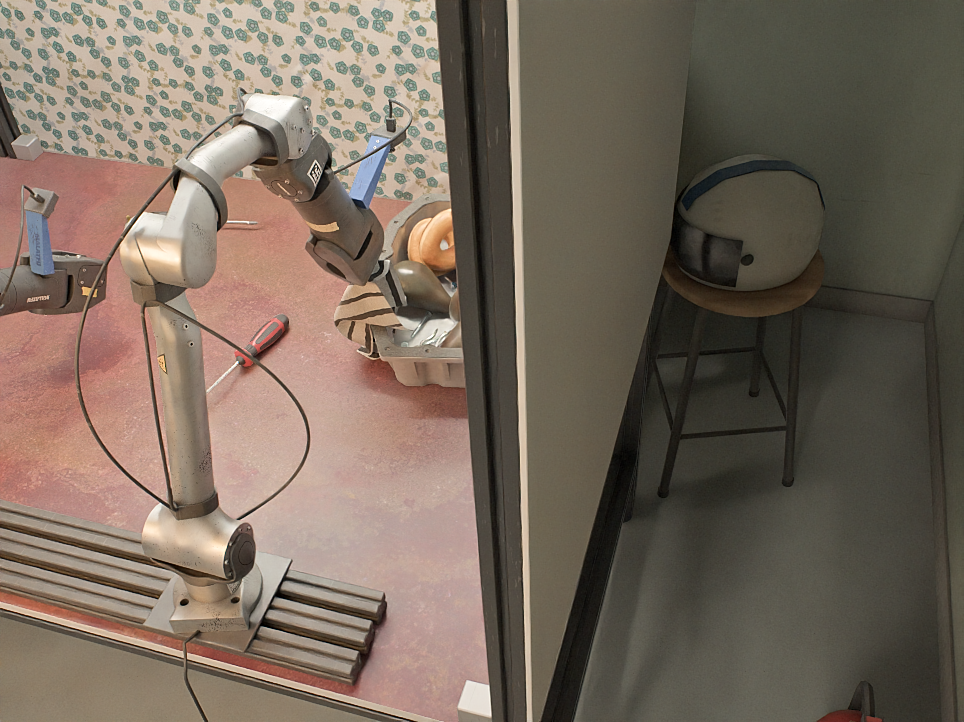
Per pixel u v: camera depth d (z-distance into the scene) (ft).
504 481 2.580
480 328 2.234
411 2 5.148
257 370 5.043
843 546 7.020
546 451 2.757
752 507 7.300
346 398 4.872
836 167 7.886
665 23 3.723
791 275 6.233
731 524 7.200
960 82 7.165
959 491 6.640
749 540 7.093
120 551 4.170
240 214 6.034
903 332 8.561
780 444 7.721
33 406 4.930
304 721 6.263
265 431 4.738
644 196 4.024
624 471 6.650
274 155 3.583
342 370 5.015
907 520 7.154
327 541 4.262
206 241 3.153
